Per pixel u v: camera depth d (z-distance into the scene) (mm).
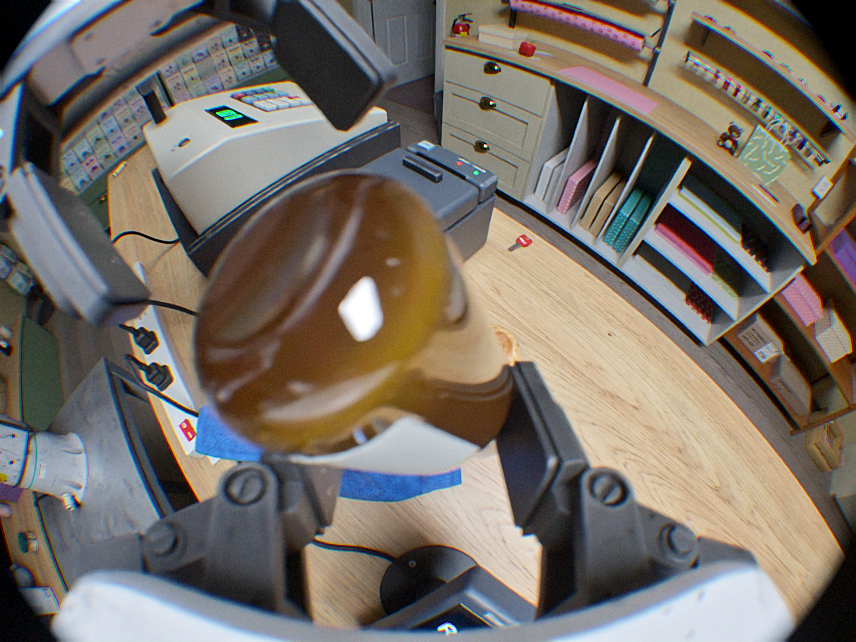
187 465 323
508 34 1097
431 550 287
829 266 714
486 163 1721
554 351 406
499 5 1291
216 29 62
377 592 264
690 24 675
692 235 1258
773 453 294
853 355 667
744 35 496
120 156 1584
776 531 222
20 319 975
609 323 426
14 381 766
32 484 202
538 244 498
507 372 68
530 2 1061
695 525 270
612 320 429
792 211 675
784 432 1055
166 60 56
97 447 362
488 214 421
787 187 779
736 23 484
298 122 380
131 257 509
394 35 2317
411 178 365
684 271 1200
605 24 915
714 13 534
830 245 576
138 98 1438
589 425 356
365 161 512
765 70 529
